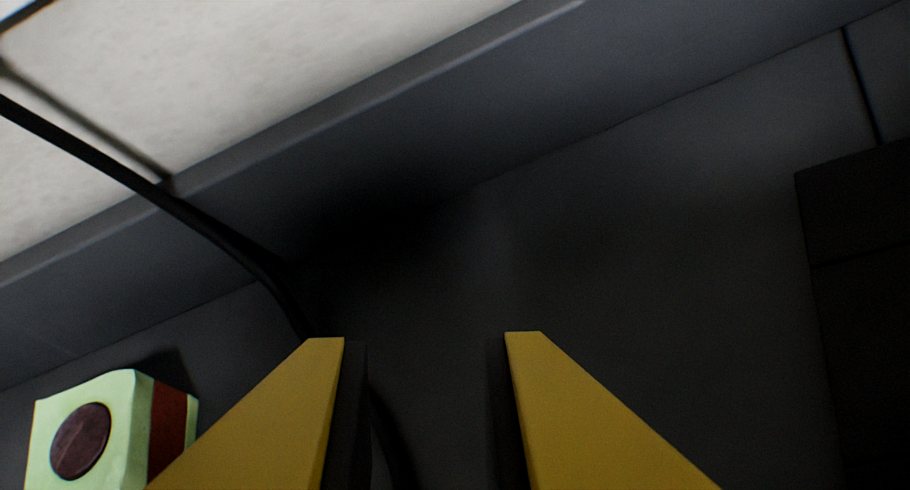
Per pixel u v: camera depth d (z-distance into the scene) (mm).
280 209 425
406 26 375
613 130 399
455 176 416
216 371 456
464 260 411
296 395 91
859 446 300
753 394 329
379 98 380
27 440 502
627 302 366
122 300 469
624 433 82
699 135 379
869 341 311
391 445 385
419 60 377
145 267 450
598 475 75
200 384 457
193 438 443
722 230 358
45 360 505
